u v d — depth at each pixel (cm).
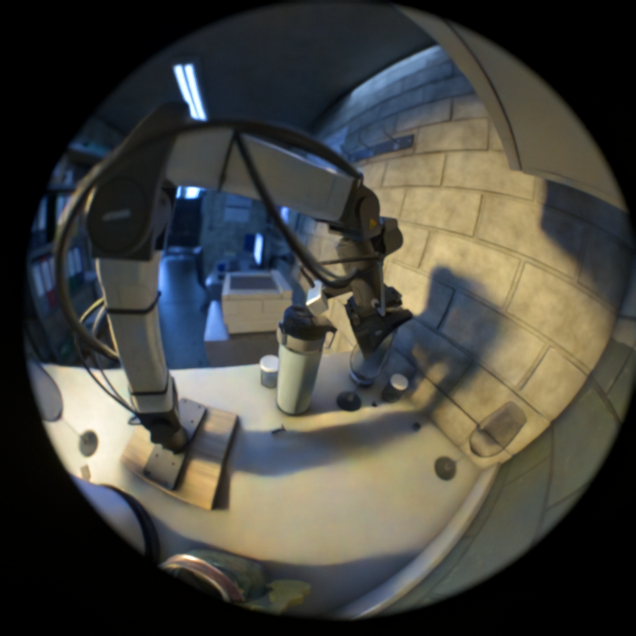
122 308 8.7
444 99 23.1
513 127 5.0
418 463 27.8
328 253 88.2
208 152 8.3
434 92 24.0
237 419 30.4
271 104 75.5
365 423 37.6
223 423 27.4
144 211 6.6
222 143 8.6
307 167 14.2
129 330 9.8
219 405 32.1
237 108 73.9
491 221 26.3
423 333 44.9
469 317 33.5
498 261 26.6
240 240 260.5
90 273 58.7
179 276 296.4
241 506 14.9
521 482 8.9
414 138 37.6
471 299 33.0
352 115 61.5
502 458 19.8
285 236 12.3
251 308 82.8
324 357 58.2
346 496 20.8
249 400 36.3
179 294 232.9
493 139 18.5
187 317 188.6
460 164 28.7
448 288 38.1
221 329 85.2
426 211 40.7
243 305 79.9
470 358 32.9
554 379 14.9
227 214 229.2
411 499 19.9
